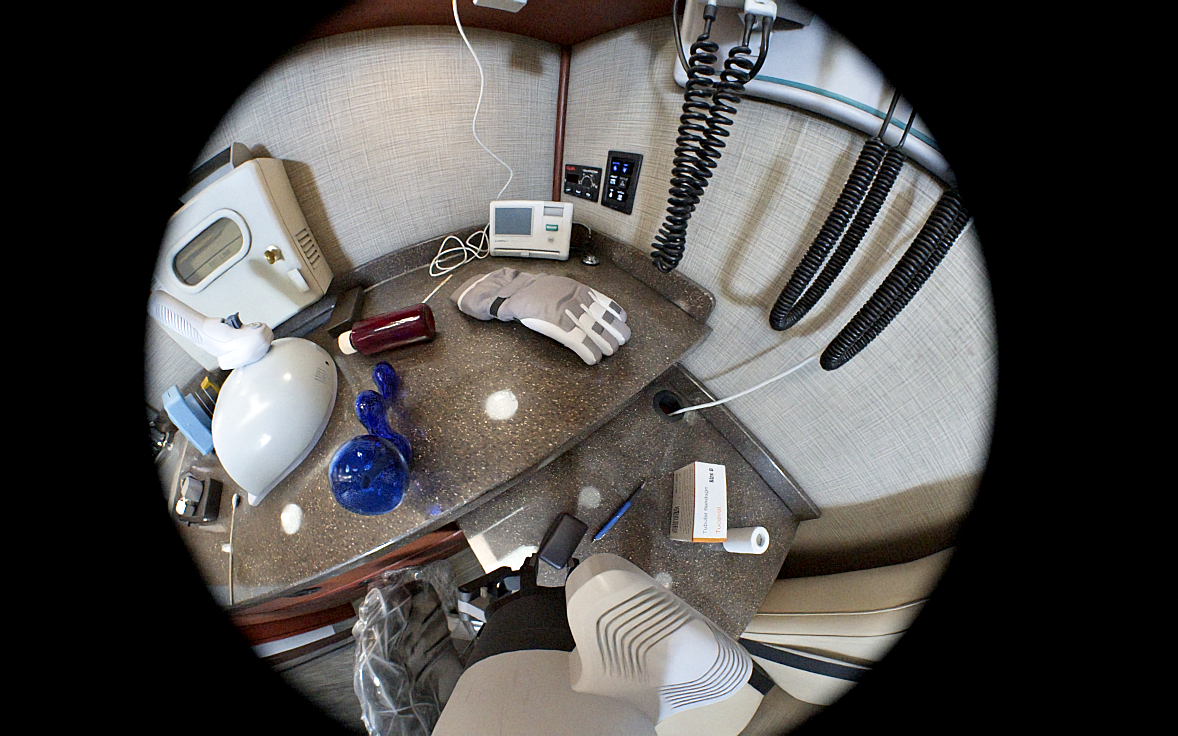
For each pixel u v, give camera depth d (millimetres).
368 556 113
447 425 206
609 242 443
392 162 241
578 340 248
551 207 382
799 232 170
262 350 116
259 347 111
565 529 178
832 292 164
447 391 232
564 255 436
